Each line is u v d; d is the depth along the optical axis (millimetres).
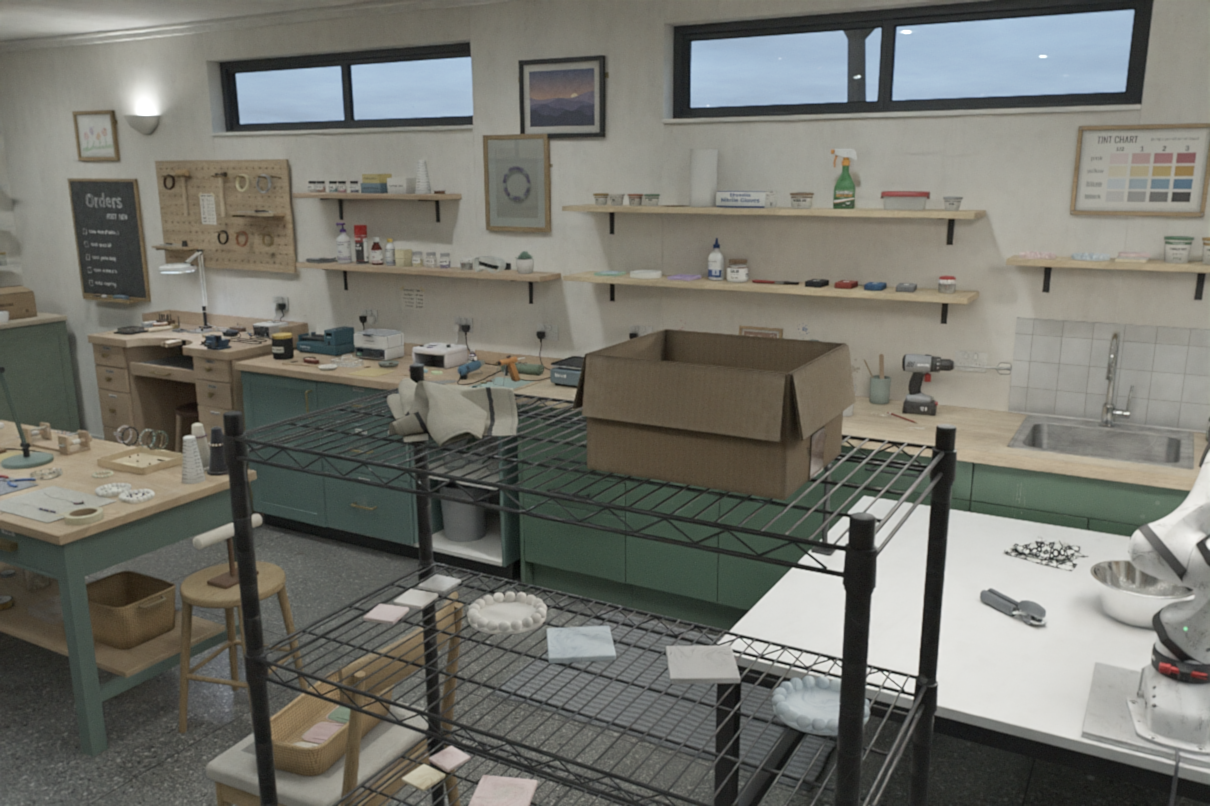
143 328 5703
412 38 4810
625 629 4054
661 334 1337
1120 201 3480
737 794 2493
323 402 4799
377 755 2406
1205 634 1961
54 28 5708
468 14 4629
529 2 4460
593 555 4196
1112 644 2397
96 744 3213
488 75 4643
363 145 5094
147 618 3484
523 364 4686
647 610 4198
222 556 4856
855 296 3781
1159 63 3348
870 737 3291
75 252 6441
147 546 3304
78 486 3465
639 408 1138
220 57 5457
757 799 2638
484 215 4817
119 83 5902
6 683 3669
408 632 4051
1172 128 3362
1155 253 3468
